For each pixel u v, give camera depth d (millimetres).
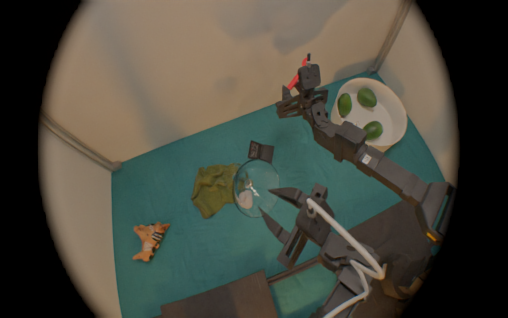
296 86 581
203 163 796
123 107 604
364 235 609
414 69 696
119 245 686
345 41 709
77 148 628
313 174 737
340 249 279
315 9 557
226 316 552
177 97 659
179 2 423
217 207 716
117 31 417
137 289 620
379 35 736
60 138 551
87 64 444
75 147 619
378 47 798
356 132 365
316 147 781
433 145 700
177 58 541
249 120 861
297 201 360
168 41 491
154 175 793
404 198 310
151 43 477
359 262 264
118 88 542
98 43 417
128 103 599
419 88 700
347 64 830
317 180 726
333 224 189
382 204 666
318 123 427
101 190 718
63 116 526
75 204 562
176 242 679
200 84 649
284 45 637
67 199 531
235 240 667
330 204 686
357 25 658
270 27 564
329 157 758
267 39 596
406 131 772
